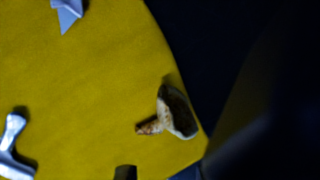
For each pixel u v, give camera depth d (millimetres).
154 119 322
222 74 345
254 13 345
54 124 282
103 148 307
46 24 260
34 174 276
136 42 297
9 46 251
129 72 301
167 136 332
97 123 299
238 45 346
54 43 267
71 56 276
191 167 356
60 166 293
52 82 273
